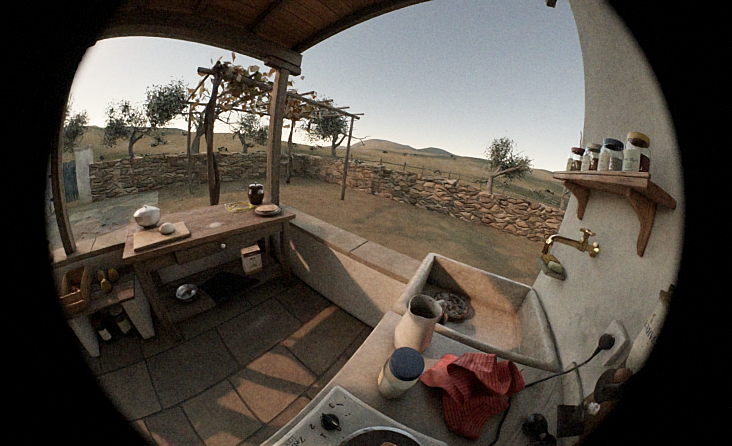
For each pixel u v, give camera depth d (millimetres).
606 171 235
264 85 2416
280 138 1864
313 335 1209
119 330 516
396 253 1414
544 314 496
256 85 2327
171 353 670
